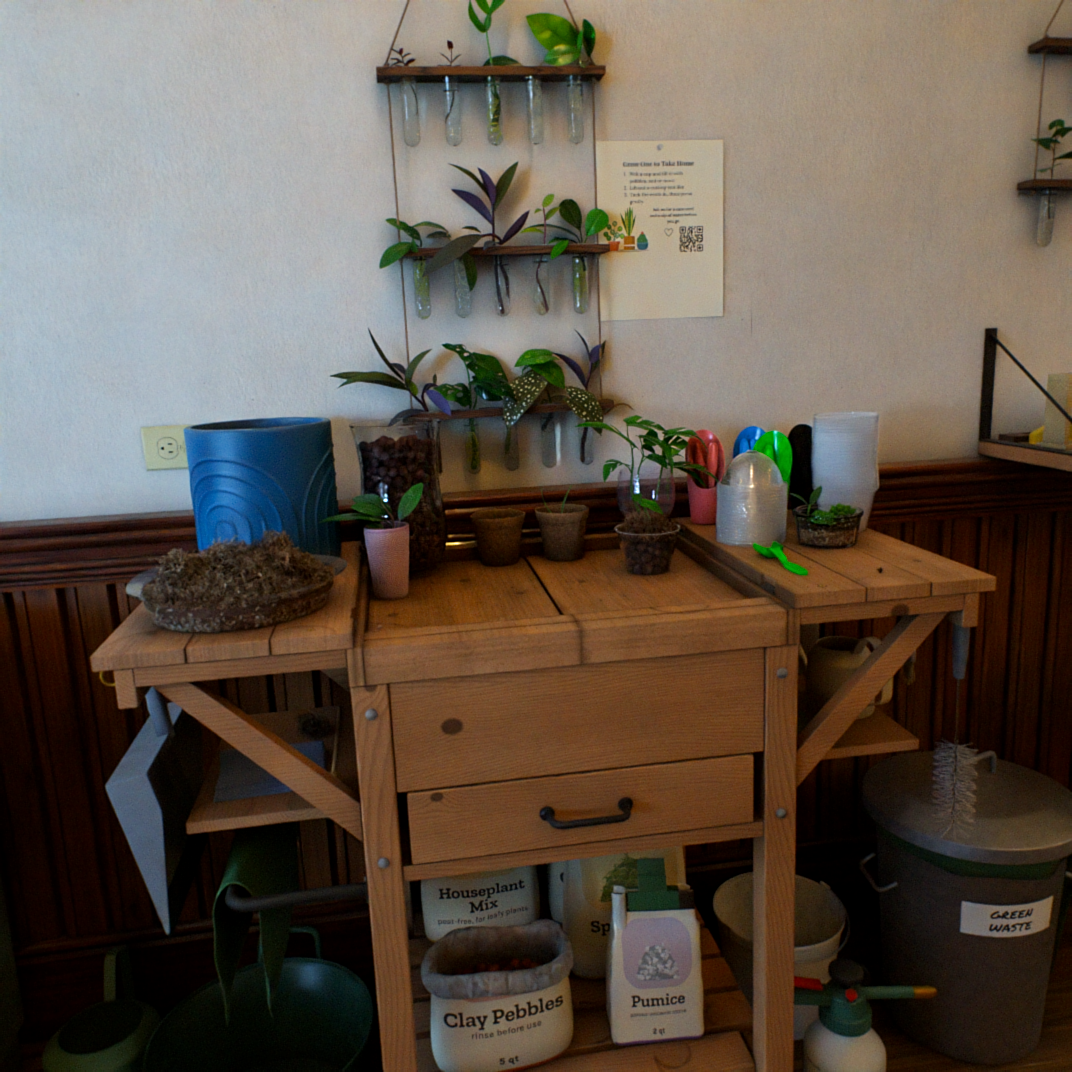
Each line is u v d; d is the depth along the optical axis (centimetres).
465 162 148.0
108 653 100.1
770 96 153.7
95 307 143.6
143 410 147.7
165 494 150.8
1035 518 175.6
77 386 145.4
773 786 116.1
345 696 160.9
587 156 150.8
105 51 137.1
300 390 150.9
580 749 111.2
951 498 171.1
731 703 113.2
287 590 108.1
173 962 164.7
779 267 159.6
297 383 150.6
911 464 168.4
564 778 111.3
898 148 158.8
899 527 172.8
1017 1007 149.3
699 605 114.4
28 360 143.6
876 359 165.7
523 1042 126.1
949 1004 151.0
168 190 142.0
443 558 151.1
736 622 110.7
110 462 148.4
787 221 158.2
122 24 136.8
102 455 148.0
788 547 134.6
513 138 148.5
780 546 127.9
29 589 148.6
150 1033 144.3
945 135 159.7
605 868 141.4
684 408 161.9
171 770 130.7
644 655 109.7
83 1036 151.0
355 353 151.1
